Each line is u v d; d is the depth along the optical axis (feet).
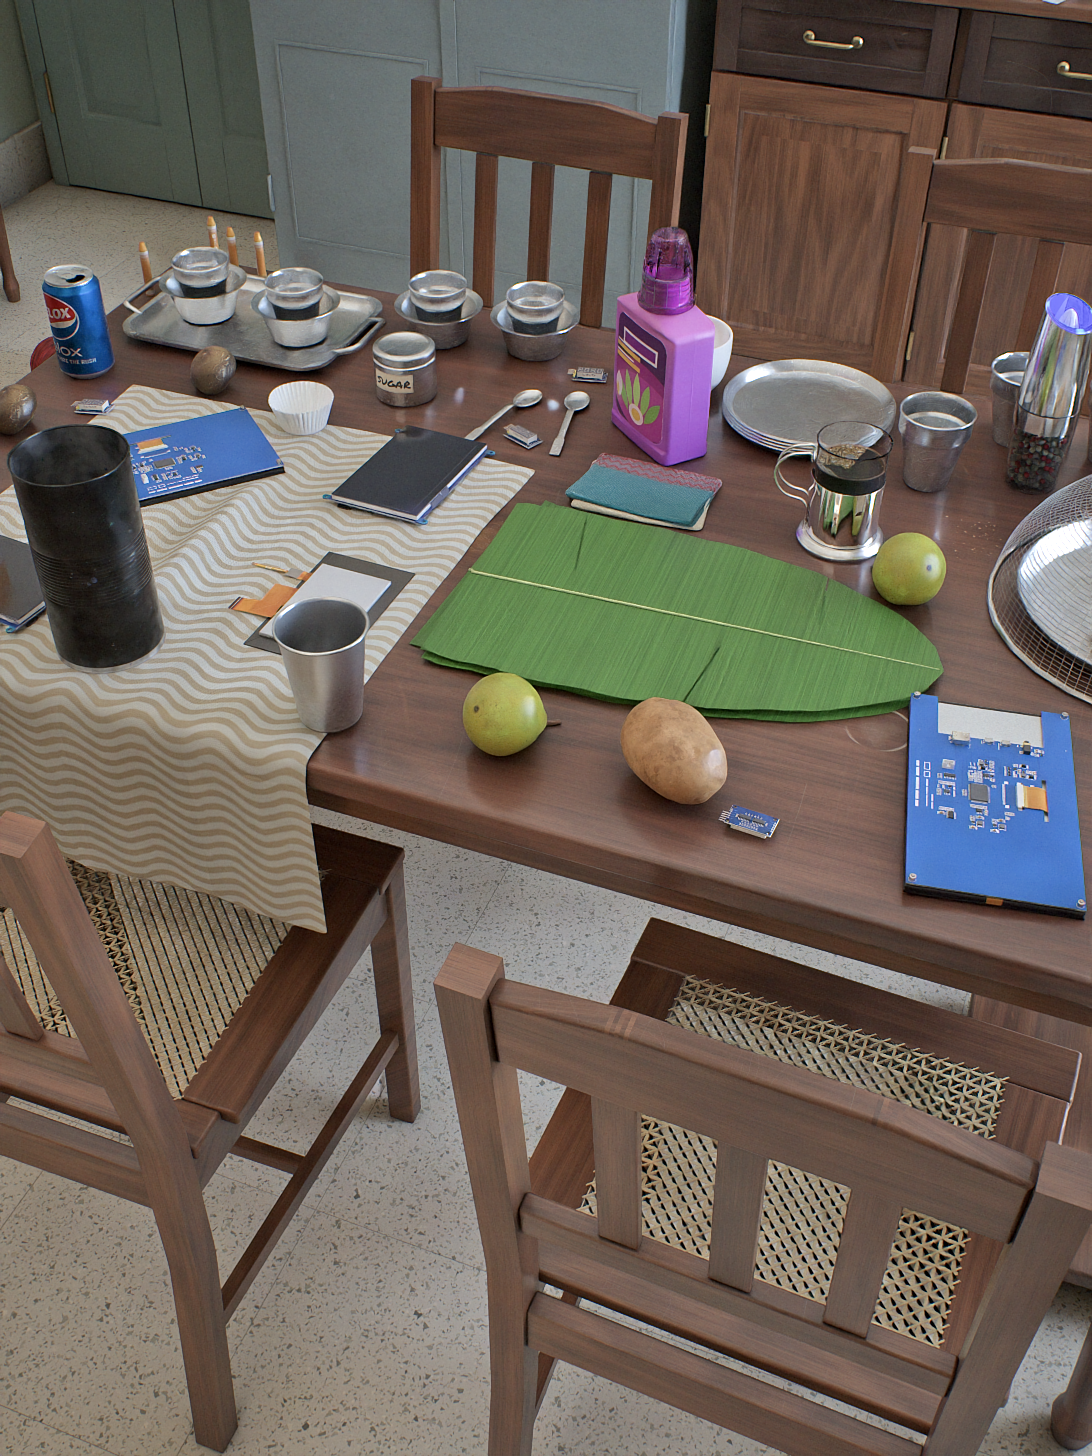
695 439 5.493
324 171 10.901
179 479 5.363
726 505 5.329
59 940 3.551
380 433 5.681
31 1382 5.537
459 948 3.117
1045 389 5.114
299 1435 5.399
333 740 4.400
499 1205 3.748
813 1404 4.007
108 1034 3.868
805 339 10.570
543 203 7.084
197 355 5.872
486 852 4.573
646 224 10.262
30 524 4.311
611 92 9.796
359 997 6.862
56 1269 5.869
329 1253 5.924
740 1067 2.898
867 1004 4.929
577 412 5.804
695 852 4.071
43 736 4.649
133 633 4.569
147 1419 5.439
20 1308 5.749
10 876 3.398
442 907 7.269
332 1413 5.458
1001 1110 4.627
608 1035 2.975
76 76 12.992
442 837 4.604
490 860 7.501
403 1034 5.972
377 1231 5.996
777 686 4.538
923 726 4.391
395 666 4.654
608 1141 3.342
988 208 6.382
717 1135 3.086
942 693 4.570
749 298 10.535
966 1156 2.785
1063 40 8.850
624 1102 3.145
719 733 4.430
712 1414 4.129
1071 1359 5.620
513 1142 3.575
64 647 4.587
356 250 11.208
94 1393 5.508
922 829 4.078
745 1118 2.991
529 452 5.586
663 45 9.494
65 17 12.682
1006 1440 5.397
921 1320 4.127
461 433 5.684
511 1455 4.677
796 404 5.759
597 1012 3.002
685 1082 2.984
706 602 4.851
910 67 9.266
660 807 4.199
